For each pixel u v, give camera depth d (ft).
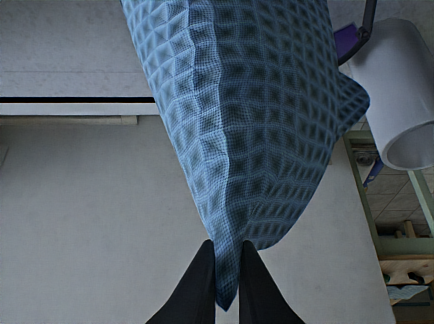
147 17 0.367
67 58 1.081
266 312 0.196
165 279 3.907
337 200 4.545
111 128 5.095
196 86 0.310
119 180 4.607
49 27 0.995
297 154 0.330
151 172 4.693
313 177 0.384
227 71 0.310
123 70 1.125
